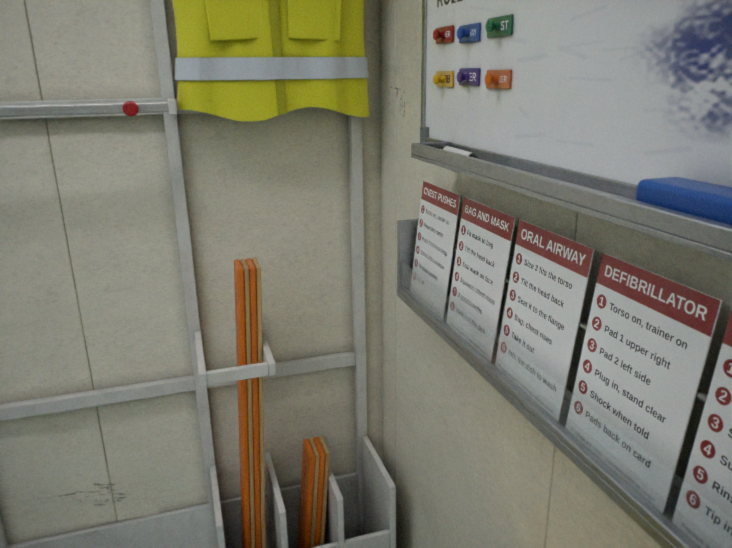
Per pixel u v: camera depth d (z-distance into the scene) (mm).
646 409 566
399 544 1528
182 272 1253
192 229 1263
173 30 1142
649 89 548
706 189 454
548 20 680
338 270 1393
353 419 1527
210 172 1240
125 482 1386
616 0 576
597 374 631
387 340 1439
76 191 1173
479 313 870
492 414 954
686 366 523
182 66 1079
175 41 1148
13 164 1126
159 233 1245
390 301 1385
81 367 1277
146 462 1388
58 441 1309
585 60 628
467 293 904
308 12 1093
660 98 537
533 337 741
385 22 1220
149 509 1426
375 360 1496
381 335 1480
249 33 1075
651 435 561
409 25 1104
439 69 966
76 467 1339
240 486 1374
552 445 797
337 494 1307
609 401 614
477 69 839
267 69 1099
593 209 536
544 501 832
